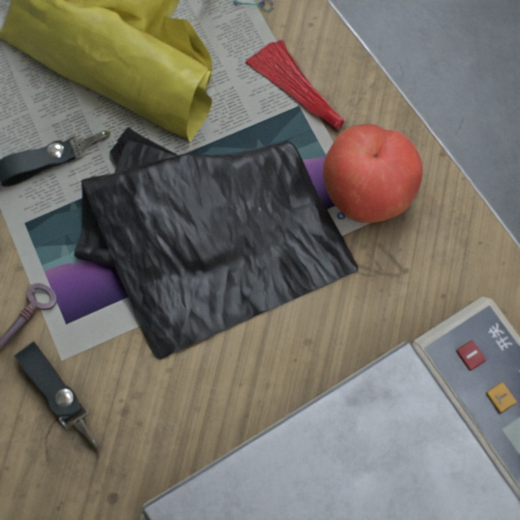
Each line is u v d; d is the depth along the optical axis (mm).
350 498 714
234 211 867
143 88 872
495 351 796
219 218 863
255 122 920
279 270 867
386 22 1888
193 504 714
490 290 861
